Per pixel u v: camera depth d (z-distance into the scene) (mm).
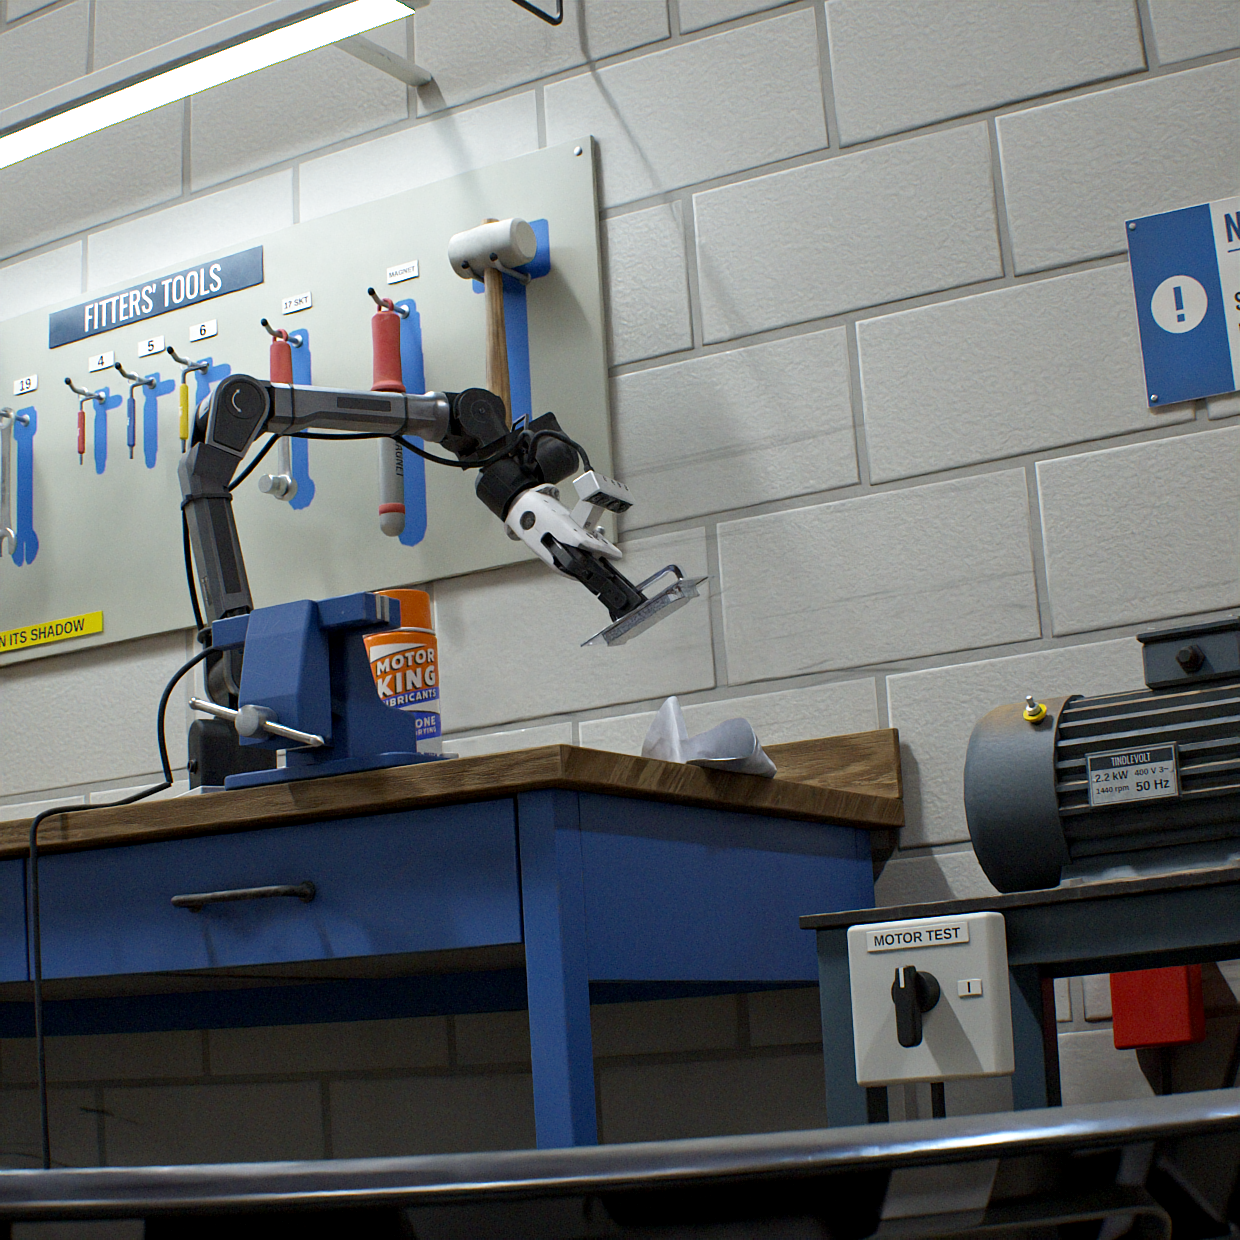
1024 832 2035
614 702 2801
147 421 3258
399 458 2954
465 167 3036
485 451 2529
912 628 2610
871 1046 1875
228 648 2183
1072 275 2563
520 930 2024
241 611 2370
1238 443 2434
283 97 3228
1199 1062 2362
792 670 2682
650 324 2848
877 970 1882
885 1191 679
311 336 3118
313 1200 601
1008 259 2609
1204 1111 705
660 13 2907
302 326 3129
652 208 2872
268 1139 2986
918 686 2596
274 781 2149
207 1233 626
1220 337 2456
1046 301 2576
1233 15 2497
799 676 2677
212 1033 3059
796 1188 693
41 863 2341
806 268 2743
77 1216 579
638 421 2838
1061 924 1857
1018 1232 747
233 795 2173
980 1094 2486
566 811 2035
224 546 2370
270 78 3248
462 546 2937
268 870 2180
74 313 3369
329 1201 603
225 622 2178
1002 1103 2471
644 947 2112
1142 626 2467
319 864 2149
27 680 3334
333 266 3116
